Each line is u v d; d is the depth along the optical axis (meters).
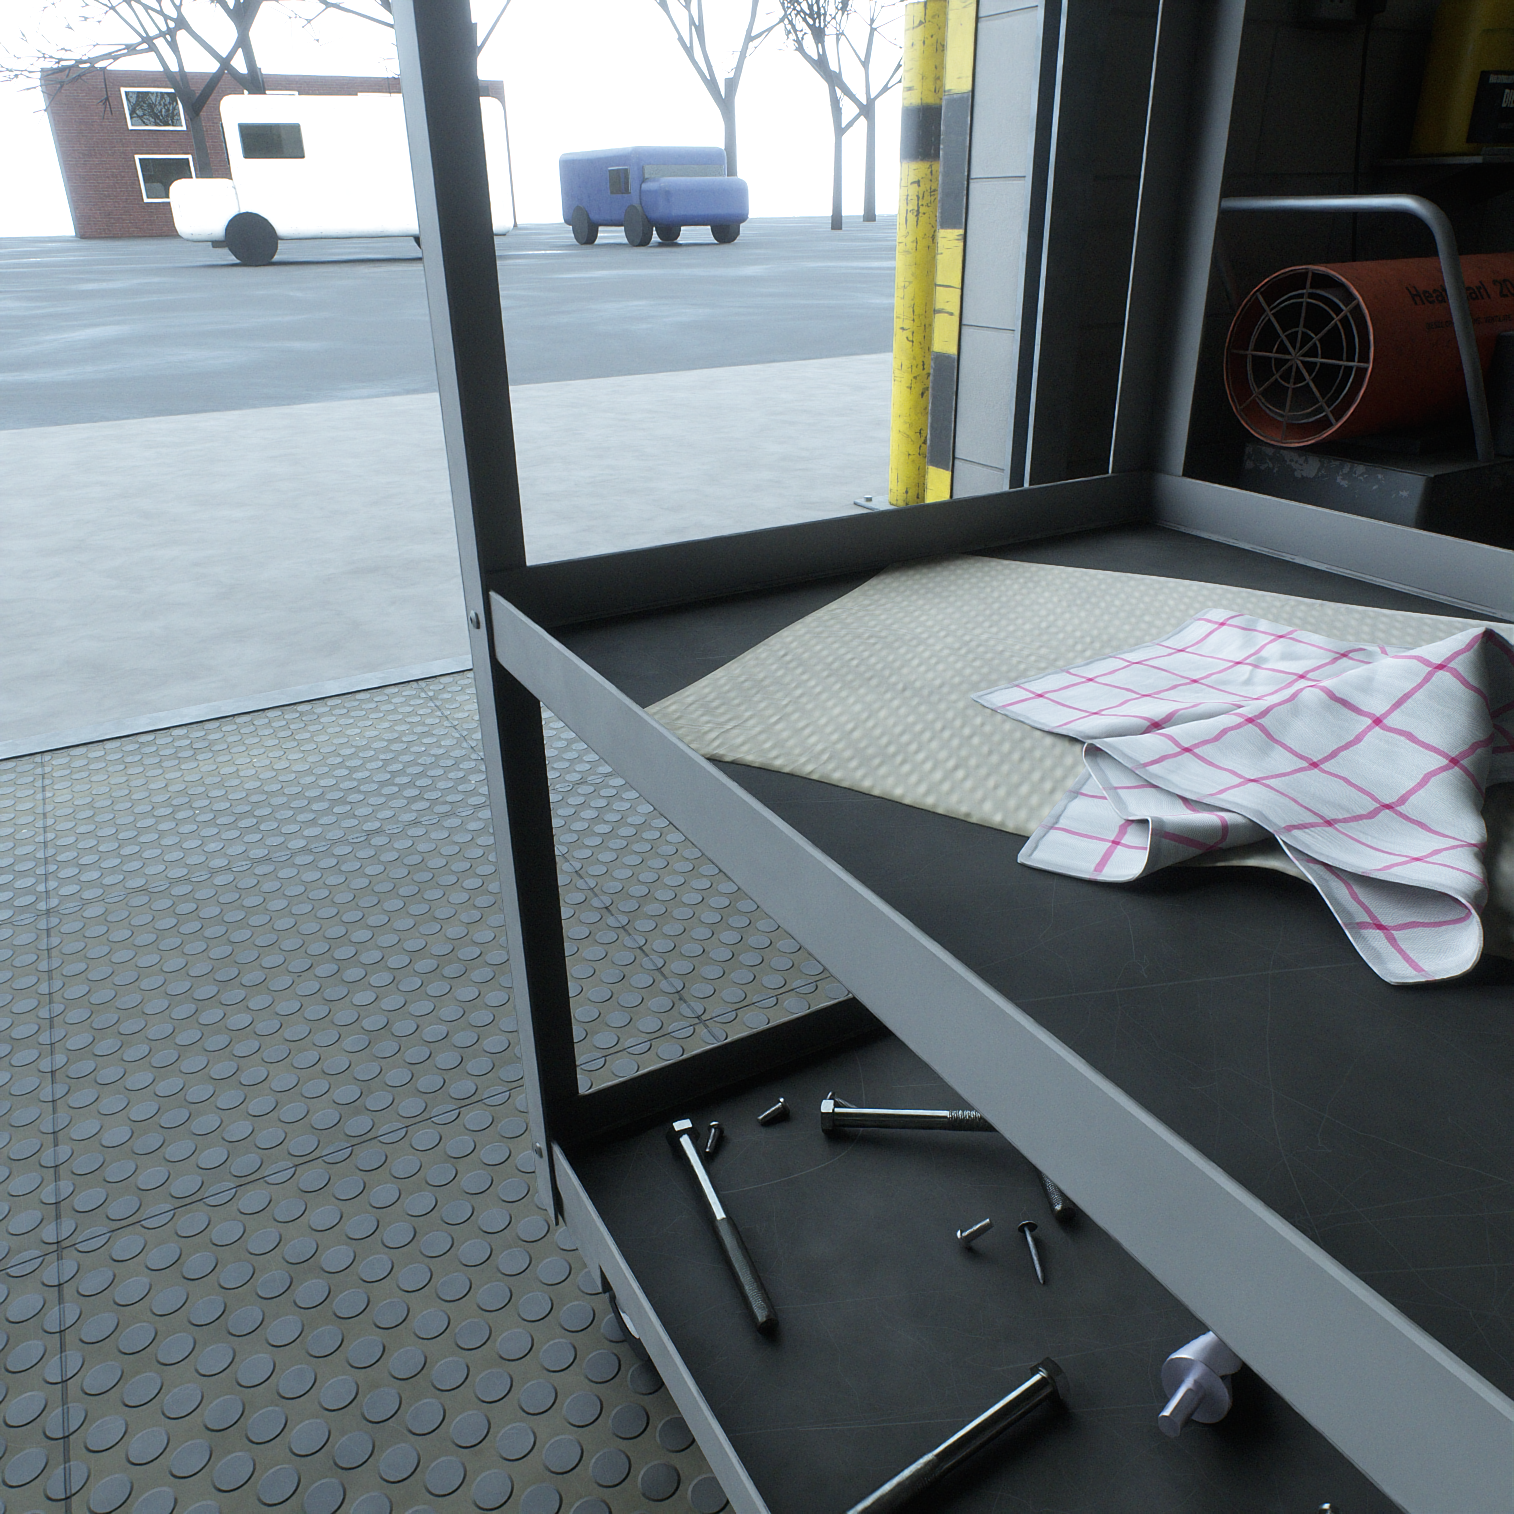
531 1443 0.689
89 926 1.198
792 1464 0.508
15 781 1.509
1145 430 0.708
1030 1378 0.530
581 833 1.357
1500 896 0.331
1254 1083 0.265
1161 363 0.692
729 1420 0.527
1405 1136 0.249
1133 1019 0.286
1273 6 1.933
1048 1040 0.233
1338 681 0.412
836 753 0.425
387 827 1.378
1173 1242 0.213
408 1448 0.687
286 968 1.125
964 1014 0.257
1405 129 2.179
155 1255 0.818
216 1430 0.700
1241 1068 0.269
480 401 0.512
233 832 1.374
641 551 0.572
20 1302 0.785
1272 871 0.347
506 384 0.515
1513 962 0.304
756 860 0.333
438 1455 0.683
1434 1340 0.171
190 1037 1.034
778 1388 0.541
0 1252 0.823
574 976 1.105
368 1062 0.999
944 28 2.327
